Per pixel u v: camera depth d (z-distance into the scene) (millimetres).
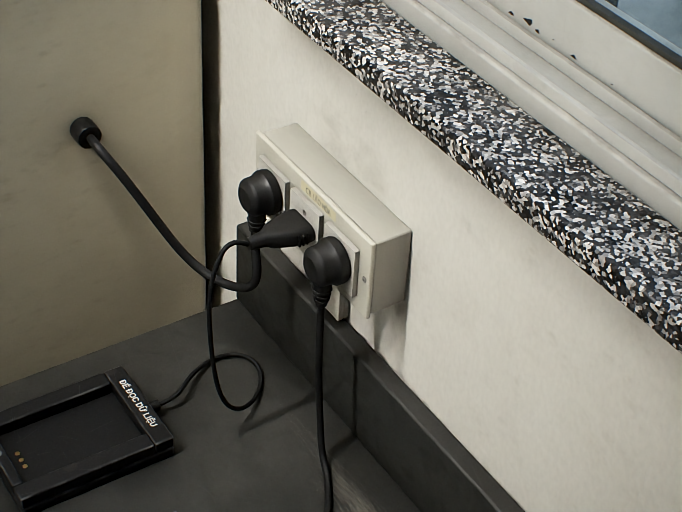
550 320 875
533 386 917
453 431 1034
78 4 1063
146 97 1154
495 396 964
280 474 1107
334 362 1132
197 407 1162
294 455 1124
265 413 1161
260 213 1063
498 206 885
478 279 934
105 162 1107
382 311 1072
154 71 1143
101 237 1216
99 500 1076
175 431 1139
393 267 1002
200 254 1300
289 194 1059
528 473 959
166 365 1201
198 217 1270
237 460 1117
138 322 1305
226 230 1295
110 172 1179
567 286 847
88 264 1226
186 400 1168
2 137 1095
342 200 1014
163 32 1125
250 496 1087
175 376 1190
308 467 1115
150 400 1166
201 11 1185
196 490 1089
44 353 1259
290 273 1169
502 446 978
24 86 1079
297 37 1048
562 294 854
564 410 894
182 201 1247
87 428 1123
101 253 1227
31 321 1227
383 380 1071
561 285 852
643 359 804
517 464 968
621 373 827
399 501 1091
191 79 1170
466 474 999
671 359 782
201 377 1191
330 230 1009
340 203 1011
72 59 1090
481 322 949
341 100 1020
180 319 1336
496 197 883
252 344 1228
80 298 1244
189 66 1161
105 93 1127
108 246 1227
